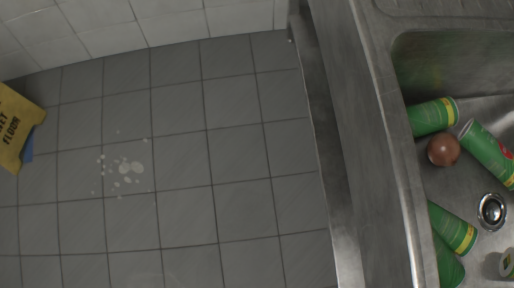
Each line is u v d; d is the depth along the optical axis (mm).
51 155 1504
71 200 1448
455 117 797
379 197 635
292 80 1578
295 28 1420
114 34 1501
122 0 1320
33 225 1416
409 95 828
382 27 604
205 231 1408
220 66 1603
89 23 1399
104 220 1425
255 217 1421
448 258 684
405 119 556
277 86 1571
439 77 763
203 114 1541
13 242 1393
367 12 613
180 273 1363
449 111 793
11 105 1370
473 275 747
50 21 1326
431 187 810
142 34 1539
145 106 1557
